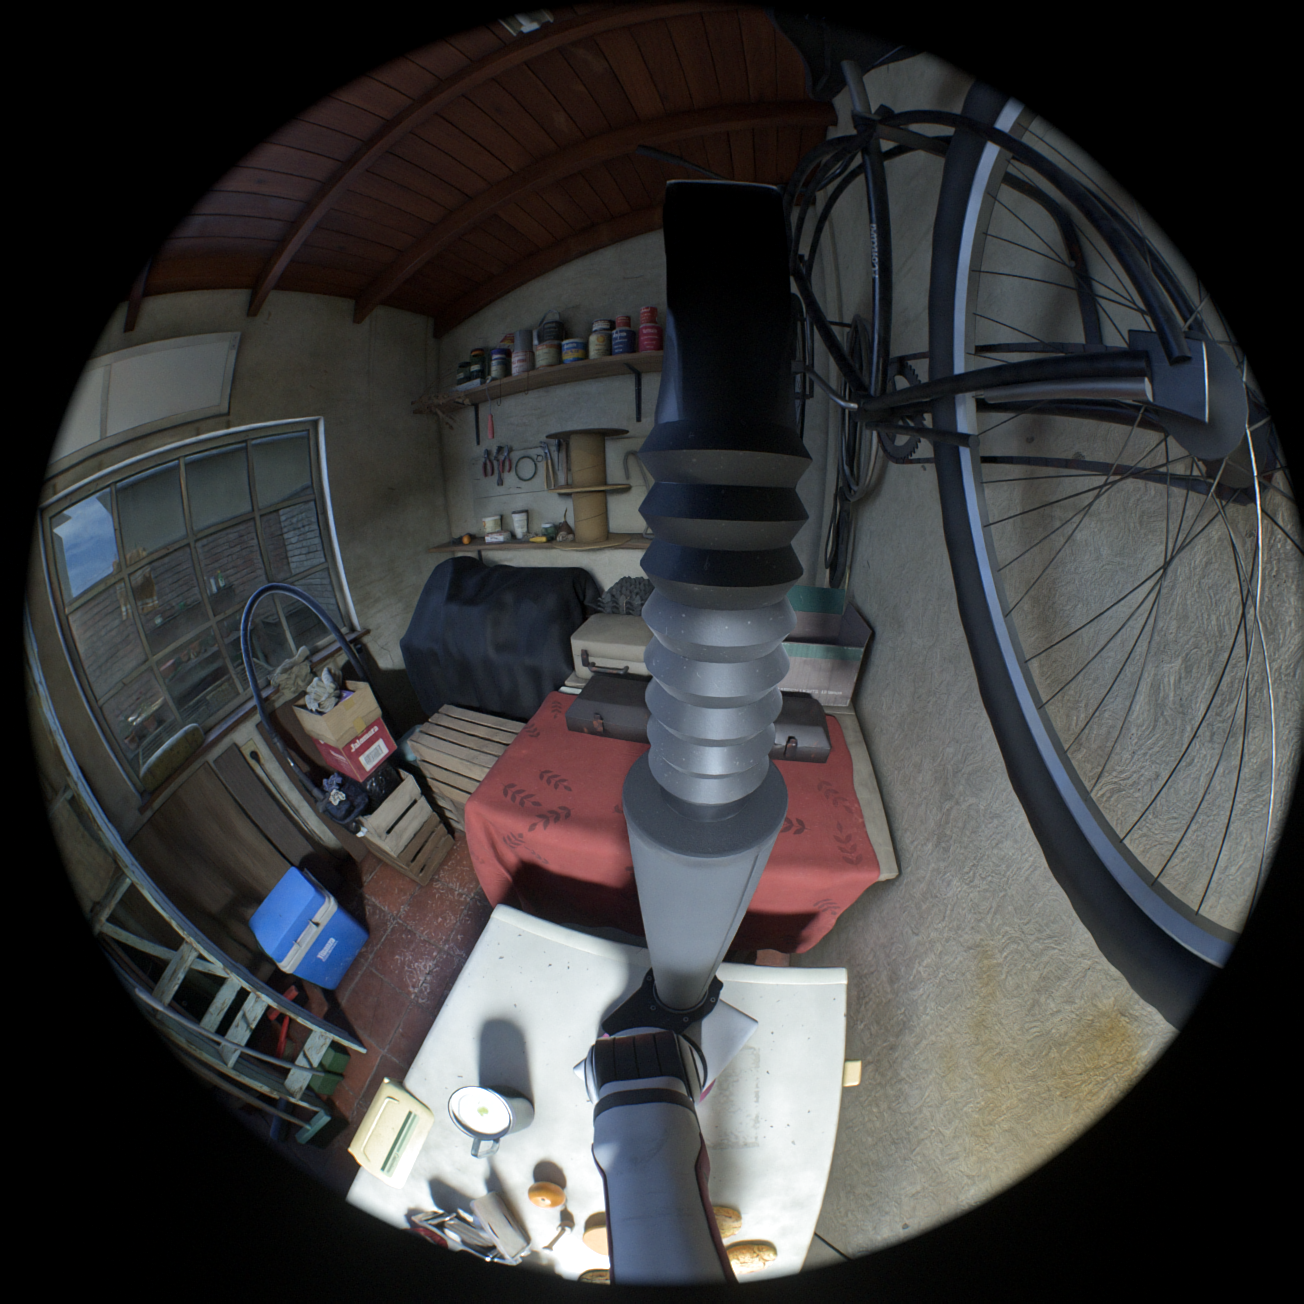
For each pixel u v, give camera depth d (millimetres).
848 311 870
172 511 1226
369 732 1113
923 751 555
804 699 879
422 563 1813
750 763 82
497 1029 298
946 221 102
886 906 520
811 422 1365
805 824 642
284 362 614
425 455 1652
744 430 50
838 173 283
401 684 1730
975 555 272
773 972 410
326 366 833
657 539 70
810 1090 210
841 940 659
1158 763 88
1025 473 285
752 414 50
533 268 1136
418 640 1343
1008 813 287
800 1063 257
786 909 592
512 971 399
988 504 382
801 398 890
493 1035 287
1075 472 194
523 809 677
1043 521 266
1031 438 256
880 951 467
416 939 956
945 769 467
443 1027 274
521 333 1195
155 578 916
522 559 1991
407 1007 664
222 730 643
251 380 502
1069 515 218
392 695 1662
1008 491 329
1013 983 146
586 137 379
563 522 1726
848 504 978
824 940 765
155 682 957
